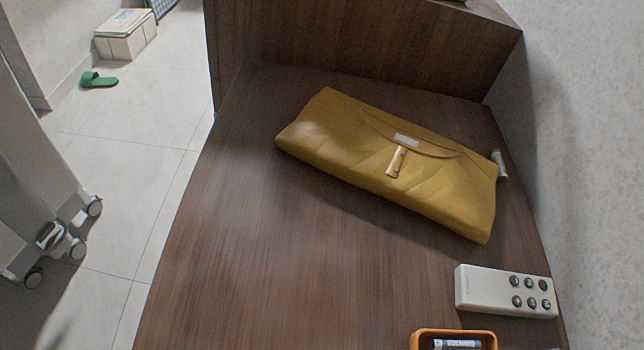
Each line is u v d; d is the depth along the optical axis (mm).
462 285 248
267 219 277
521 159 385
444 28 411
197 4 2222
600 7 249
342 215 292
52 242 781
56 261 888
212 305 222
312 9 406
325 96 367
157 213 1086
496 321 244
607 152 244
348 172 301
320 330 224
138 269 944
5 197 547
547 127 338
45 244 763
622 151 226
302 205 292
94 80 1468
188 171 1227
